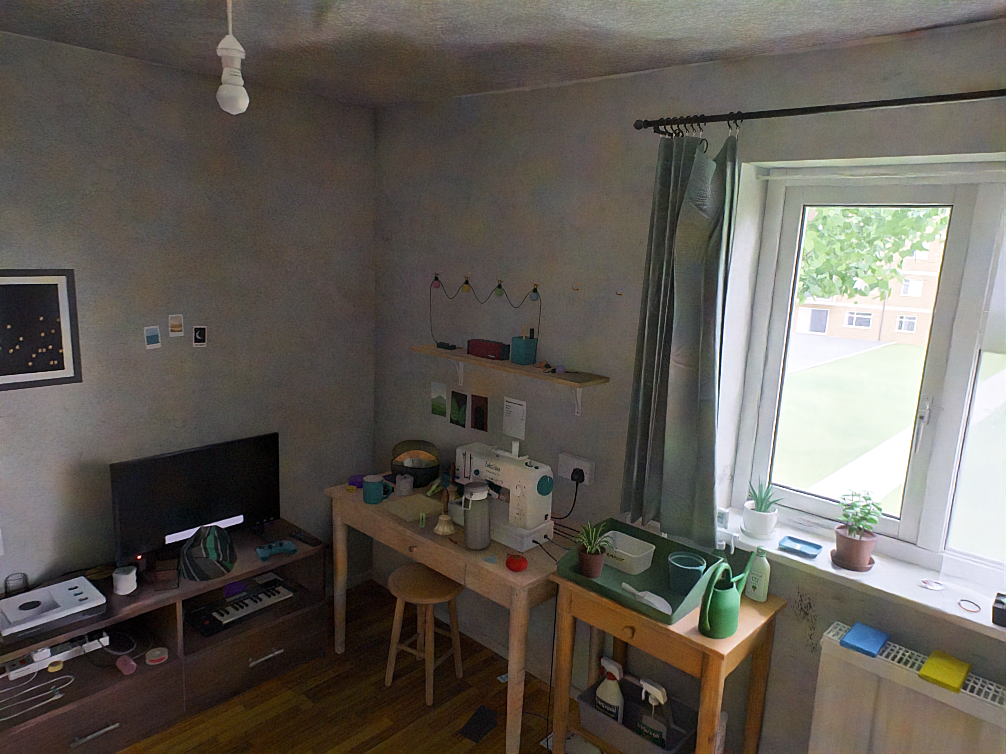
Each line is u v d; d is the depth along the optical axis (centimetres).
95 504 268.0
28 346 243.1
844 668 198.2
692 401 219.7
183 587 255.7
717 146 219.2
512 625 230.8
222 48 136.8
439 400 321.4
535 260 273.7
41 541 257.0
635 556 226.5
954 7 162.7
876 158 191.9
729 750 241.1
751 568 217.2
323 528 346.2
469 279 299.5
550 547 249.4
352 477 300.3
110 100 249.5
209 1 181.4
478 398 303.9
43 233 241.6
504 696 284.8
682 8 169.1
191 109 269.4
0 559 248.8
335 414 340.0
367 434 356.2
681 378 217.2
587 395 264.2
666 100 229.0
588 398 264.0
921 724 186.6
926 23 174.7
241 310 296.7
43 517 256.1
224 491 281.9
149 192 263.4
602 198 249.7
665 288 218.1
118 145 253.5
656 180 219.9
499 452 256.3
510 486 246.3
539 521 246.6
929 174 191.9
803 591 217.1
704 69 219.3
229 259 289.4
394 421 346.2
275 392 314.6
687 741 224.0
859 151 192.7
